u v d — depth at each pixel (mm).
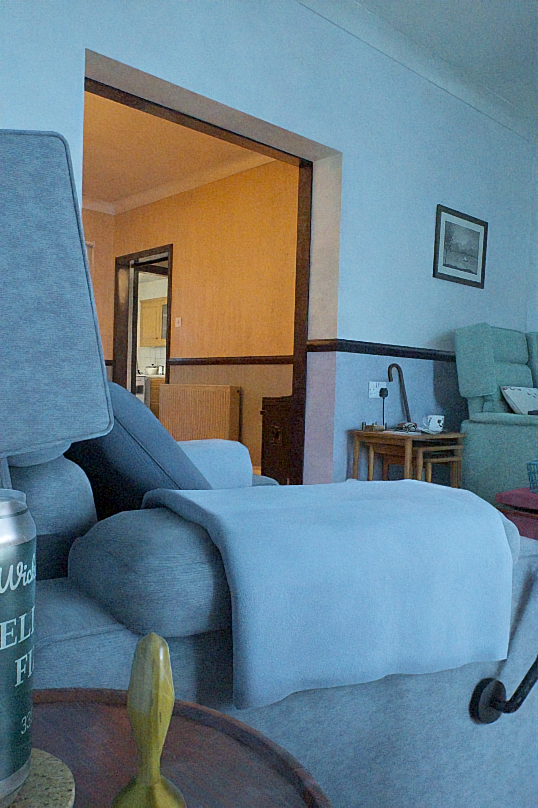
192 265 5912
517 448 3207
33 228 726
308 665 708
